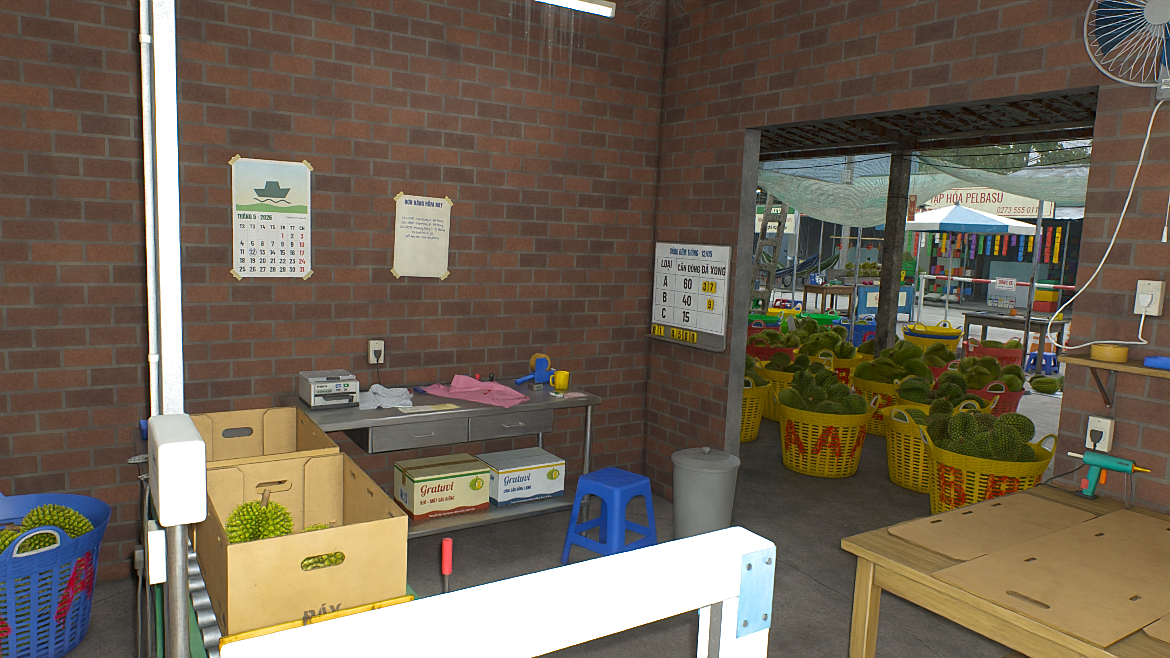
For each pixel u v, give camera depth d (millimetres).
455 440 3750
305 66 3727
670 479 4931
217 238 3614
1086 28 2586
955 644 3314
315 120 3782
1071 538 2367
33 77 3172
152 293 1604
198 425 2764
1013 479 4459
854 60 3677
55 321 3317
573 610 950
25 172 3197
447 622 867
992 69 3130
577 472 4889
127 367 3483
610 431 4989
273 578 1824
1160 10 2395
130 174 3397
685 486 4180
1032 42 2997
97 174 3332
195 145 3518
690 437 4755
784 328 10863
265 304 3765
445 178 4177
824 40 3819
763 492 5193
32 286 3258
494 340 4458
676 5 4734
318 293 3893
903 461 5386
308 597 1876
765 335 8838
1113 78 2540
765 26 4137
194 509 1287
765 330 9057
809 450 5572
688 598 1054
